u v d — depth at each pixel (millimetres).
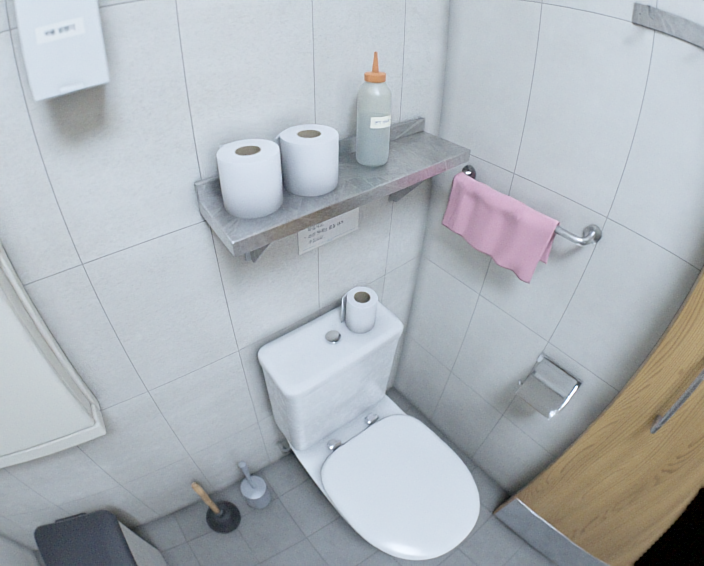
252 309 872
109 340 678
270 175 588
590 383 752
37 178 491
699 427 366
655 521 382
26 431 516
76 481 771
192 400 891
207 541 1013
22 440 516
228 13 560
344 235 948
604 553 534
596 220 676
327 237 912
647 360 516
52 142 486
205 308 789
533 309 879
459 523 731
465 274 1066
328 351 904
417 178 753
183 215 669
